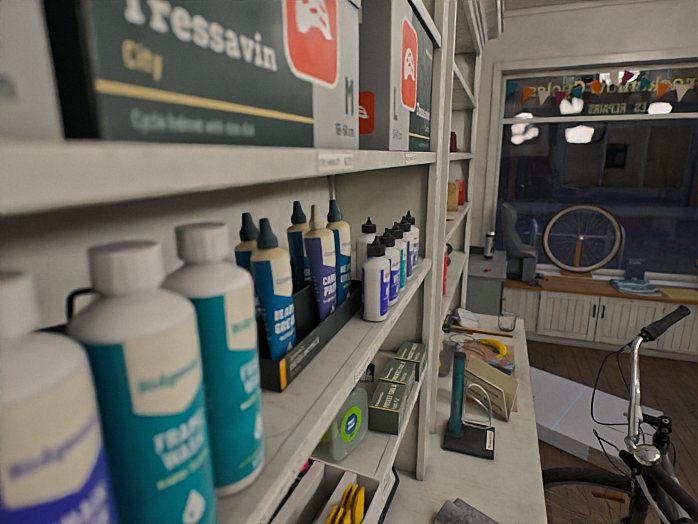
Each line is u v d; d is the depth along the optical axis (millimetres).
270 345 439
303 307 544
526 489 1114
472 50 1965
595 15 3402
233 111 261
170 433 220
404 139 633
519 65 3665
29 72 149
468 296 3016
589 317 3573
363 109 553
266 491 305
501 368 1700
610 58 3421
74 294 283
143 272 211
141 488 218
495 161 4093
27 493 155
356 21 443
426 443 1142
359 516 503
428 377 1071
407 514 1041
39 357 163
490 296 2959
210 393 276
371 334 572
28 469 154
